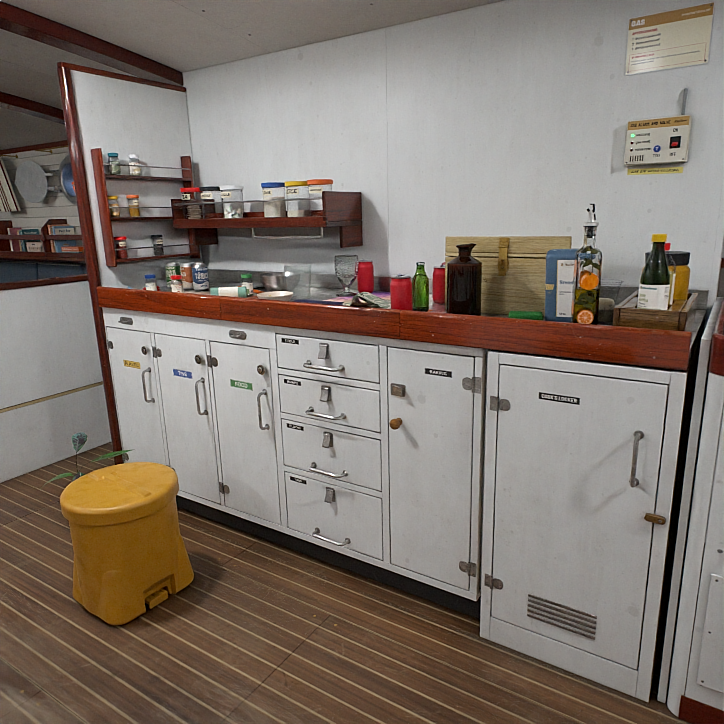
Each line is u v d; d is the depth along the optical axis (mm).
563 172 1872
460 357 1578
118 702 1530
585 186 1846
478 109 1974
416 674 1595
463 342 1541
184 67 2603
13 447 2864
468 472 1646
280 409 2002
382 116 2173
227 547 2228
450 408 1631
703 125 1644
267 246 2624
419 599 1901
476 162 2019
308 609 1867
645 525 1389
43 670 1646
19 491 2737
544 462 1493
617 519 1423
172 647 1719
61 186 4234
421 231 2192
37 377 2923
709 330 1336
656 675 1573
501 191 1994
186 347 2196
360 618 1820
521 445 1517
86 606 1867
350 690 1547
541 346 1429
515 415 1507
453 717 1457
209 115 2637
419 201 2169
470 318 1515
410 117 2114
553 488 1496
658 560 1391
